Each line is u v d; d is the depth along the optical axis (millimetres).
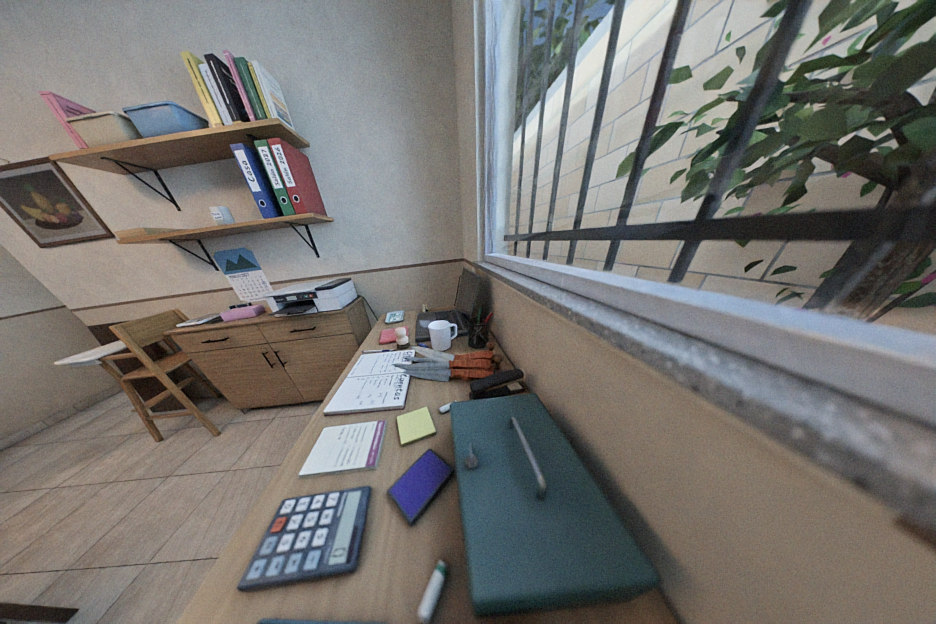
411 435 405
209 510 979
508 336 636
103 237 1177
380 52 900
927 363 93
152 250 1244
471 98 723
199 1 797
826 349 120
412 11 846
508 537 203
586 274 335
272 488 349
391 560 253
